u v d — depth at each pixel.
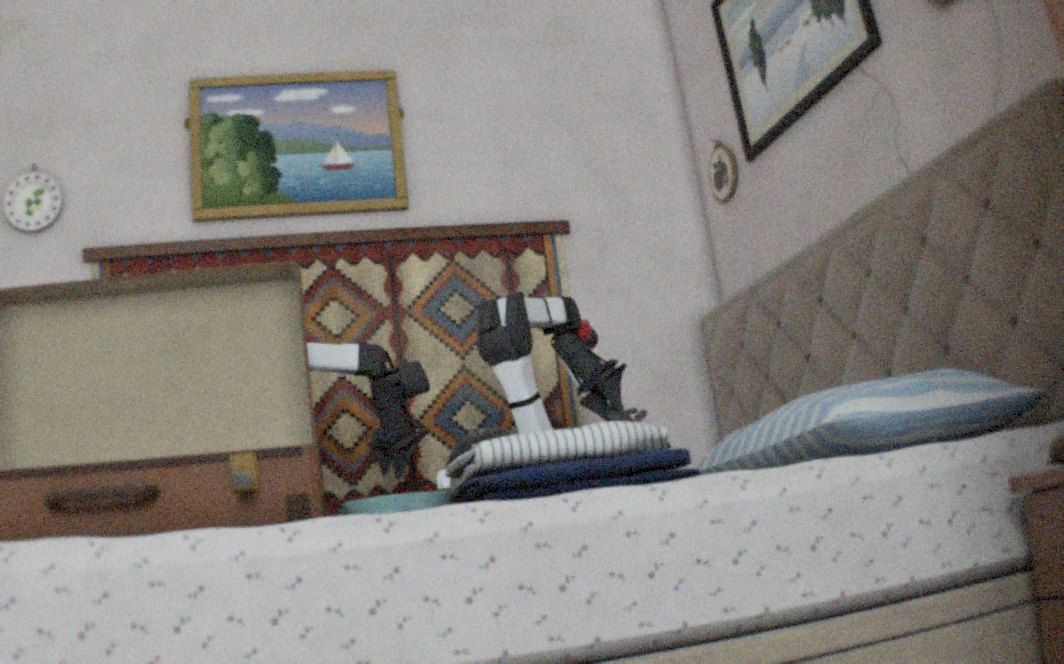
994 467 1.449
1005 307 1.802
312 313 2.805
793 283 2.528
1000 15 1.853
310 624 1.163
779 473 1.370
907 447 1.592
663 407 3.004
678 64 3.270
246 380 1.873
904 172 2.217
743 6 2.811
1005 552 1.421
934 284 1.988
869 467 1.403
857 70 2.347
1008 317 1.803
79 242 2.685
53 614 1.086
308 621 1.163
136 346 1.861
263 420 1.850
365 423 2.772
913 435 1.564
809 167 2.594
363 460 2.746
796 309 2.508
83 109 2.771
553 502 1.284
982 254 1.843
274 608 1.157
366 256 2.882
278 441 1.839
